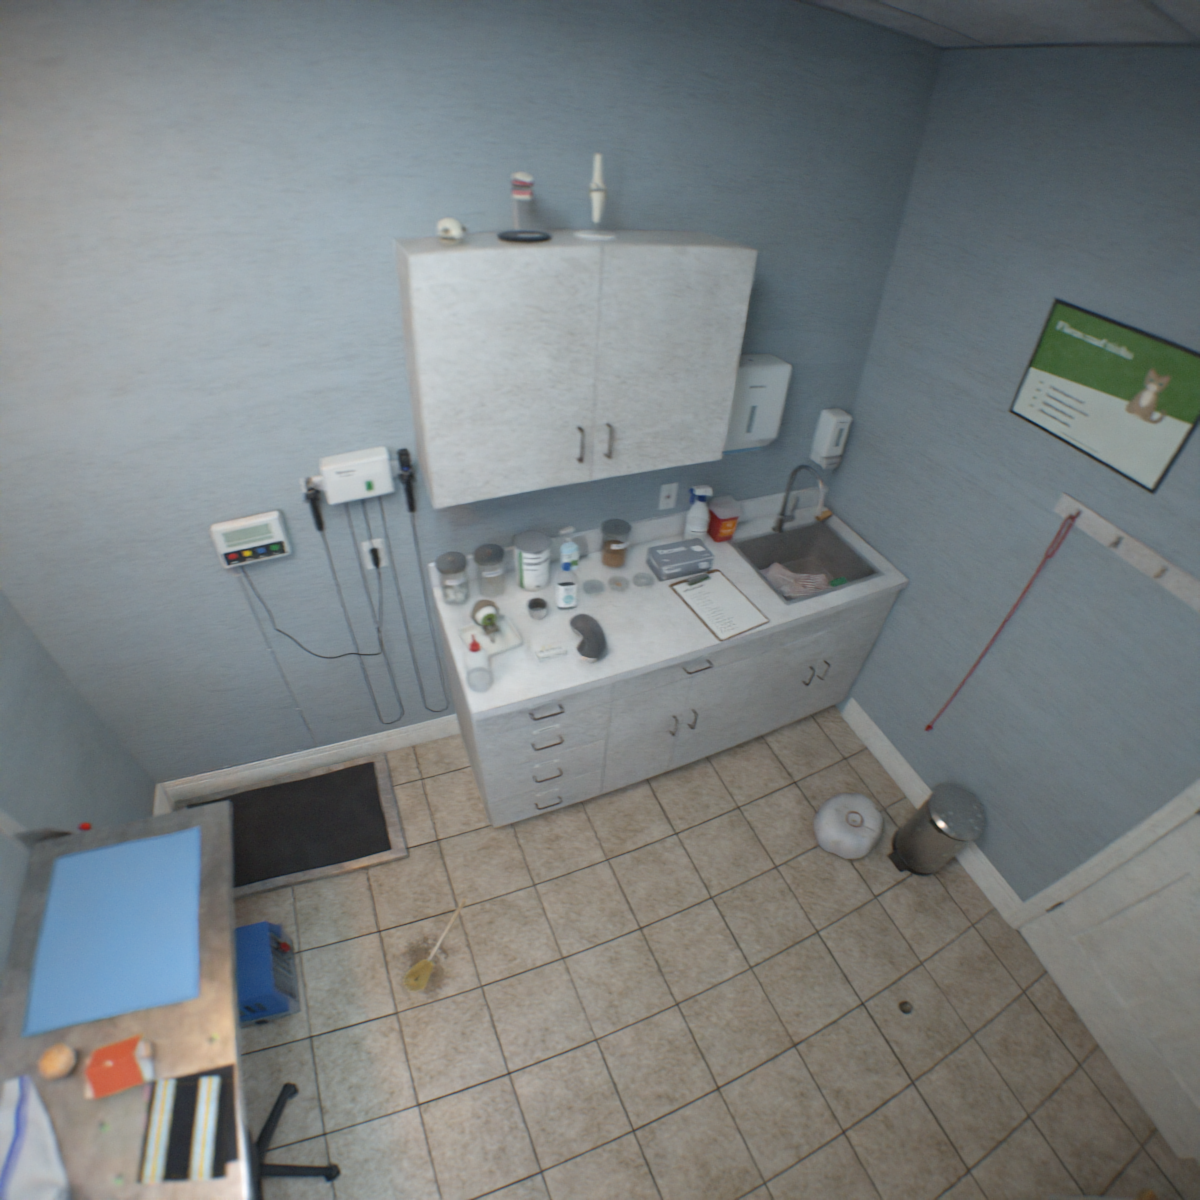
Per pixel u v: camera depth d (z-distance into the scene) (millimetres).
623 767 2243
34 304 1053
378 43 1031
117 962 1022
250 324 1309
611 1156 1387
